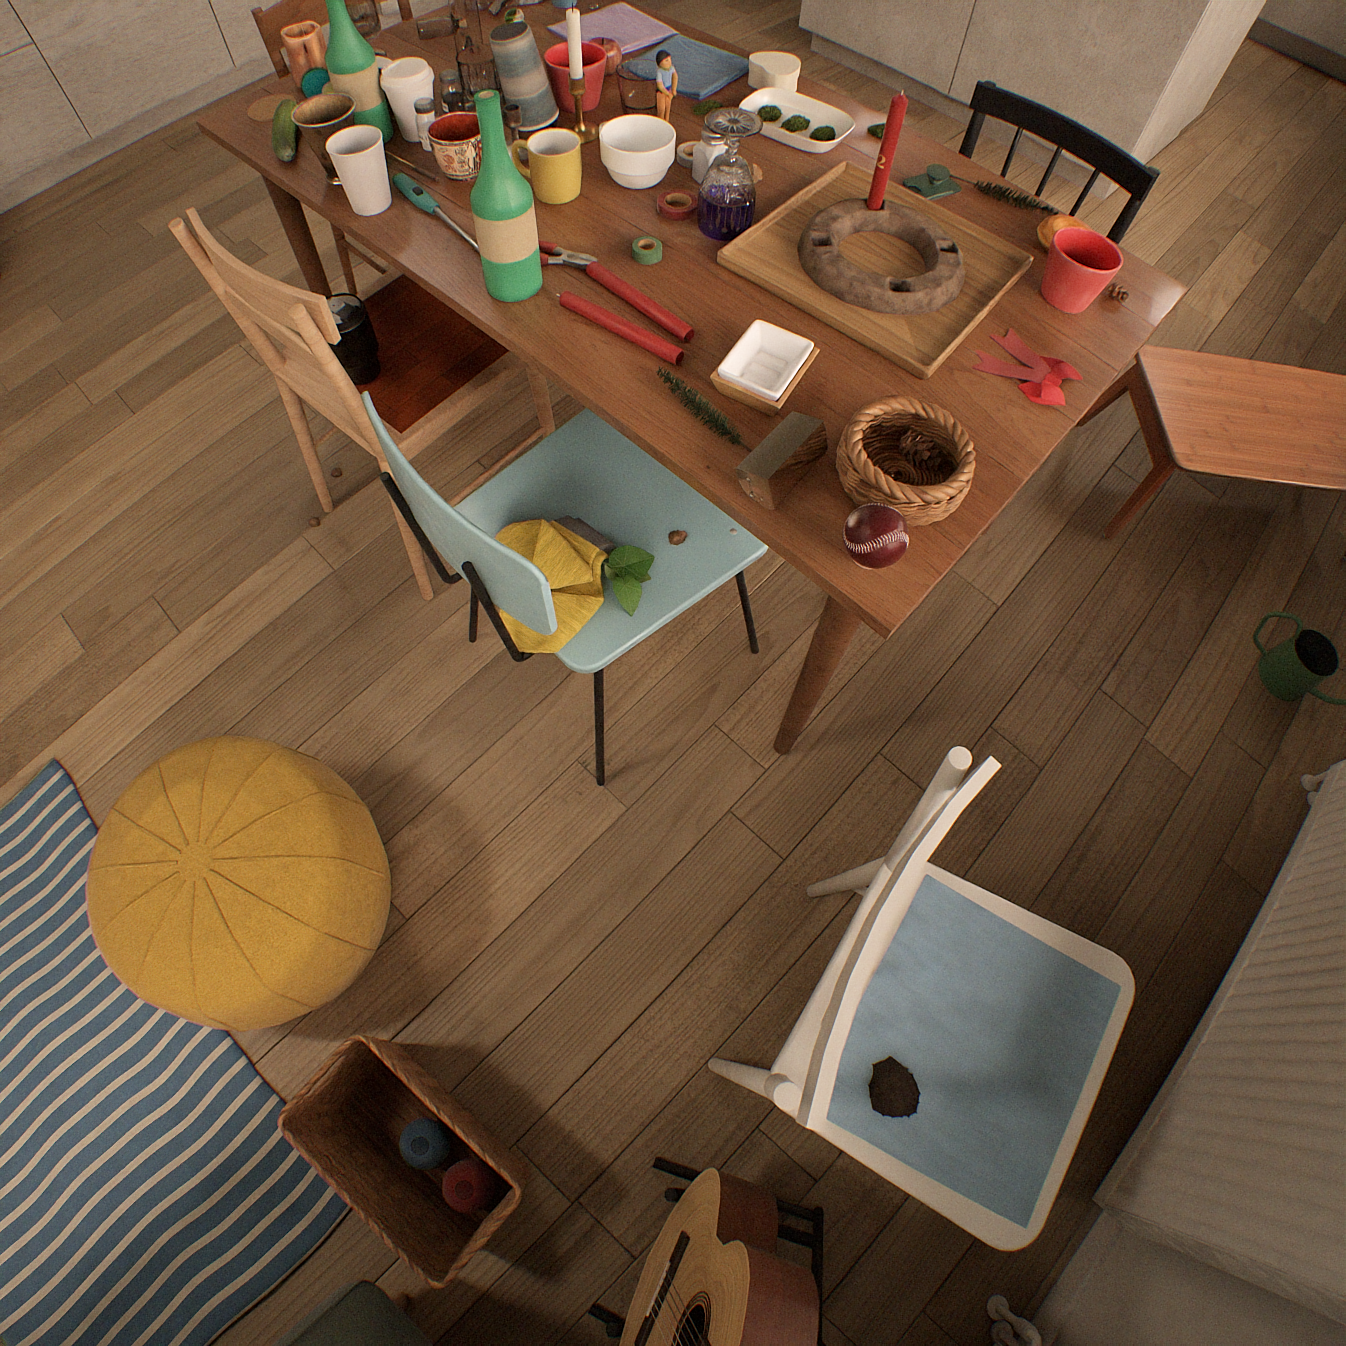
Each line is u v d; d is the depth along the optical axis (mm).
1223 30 2123
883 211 1176
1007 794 1583
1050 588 1794
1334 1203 769
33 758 1556
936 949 1025
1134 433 2014
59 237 2311
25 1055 1299
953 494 909
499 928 1453
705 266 1154
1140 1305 1019
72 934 1399
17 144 2237
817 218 1158
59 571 1755
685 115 1344
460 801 1553
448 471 1890
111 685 1633
